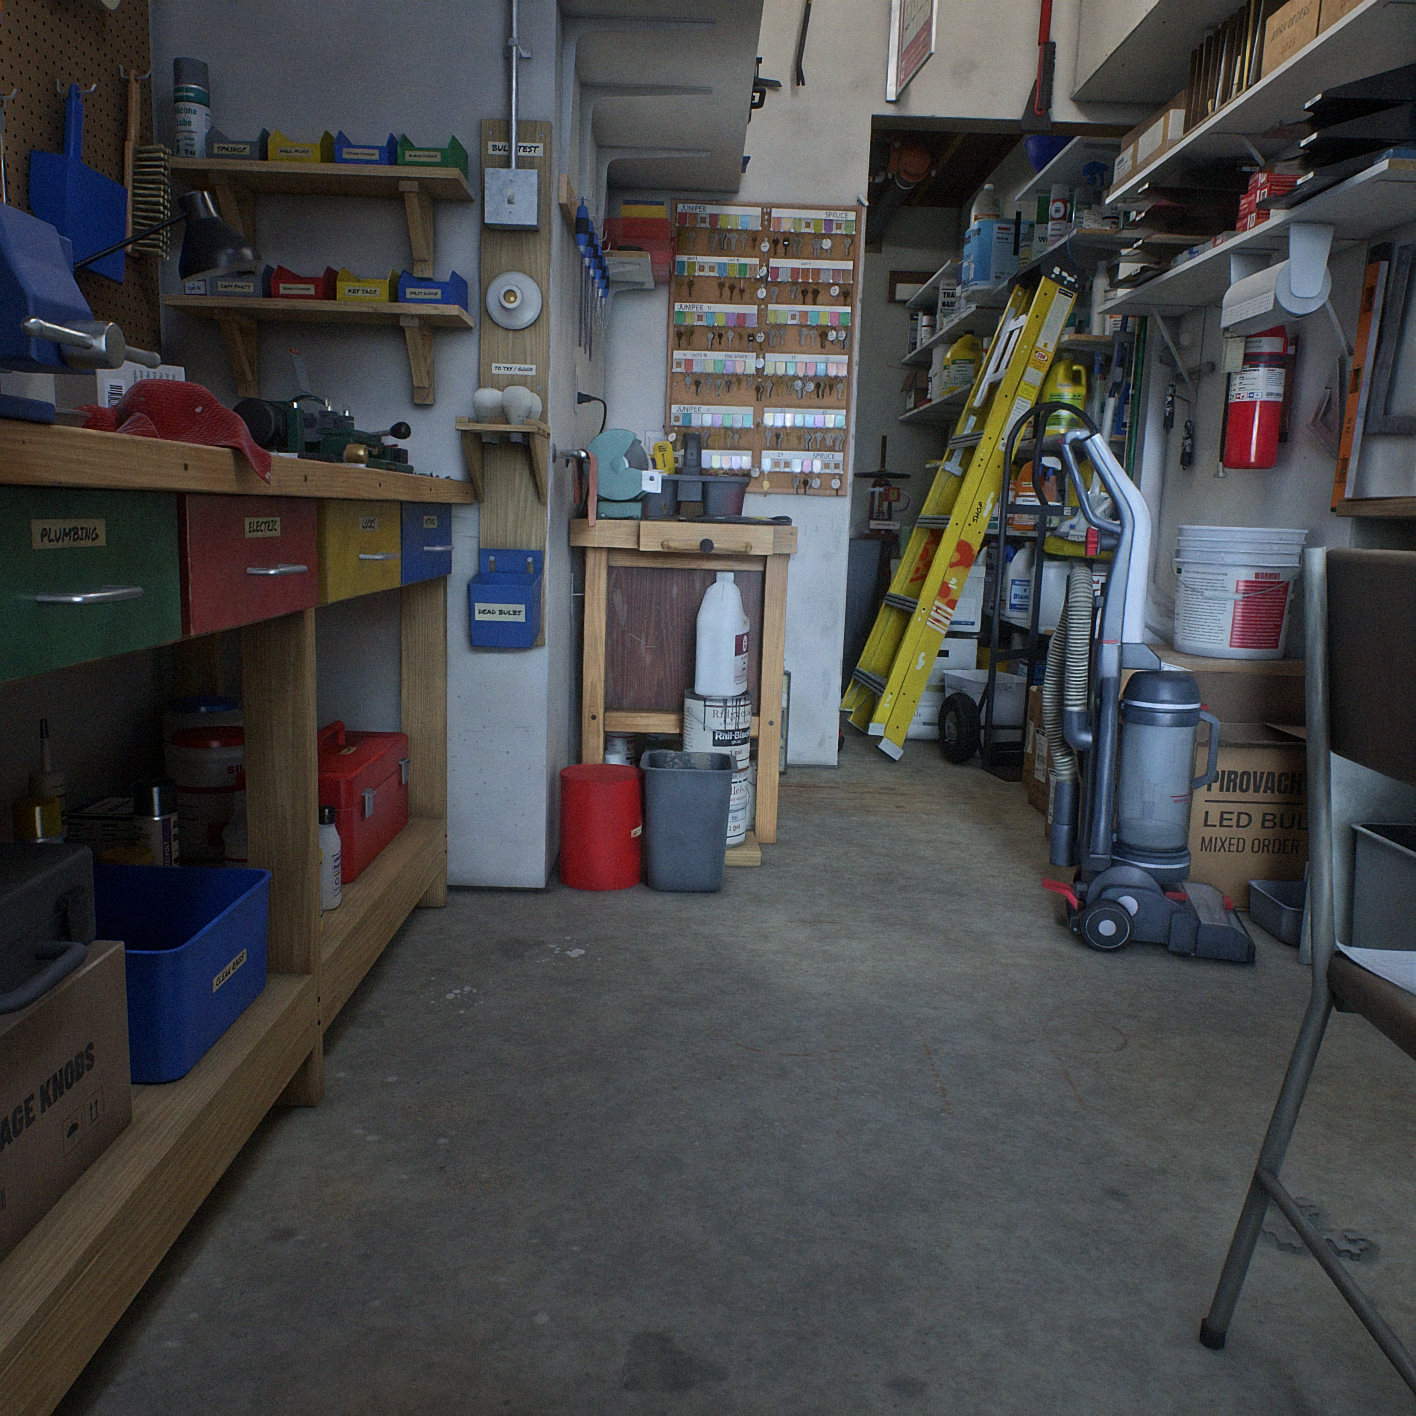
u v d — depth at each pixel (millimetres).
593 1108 1684
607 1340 1214
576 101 2742
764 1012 2029
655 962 2238
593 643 2990
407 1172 1506
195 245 1905
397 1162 1529
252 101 2349
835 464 3855
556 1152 1565
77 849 1166
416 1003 2017
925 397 6823
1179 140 3174
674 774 2596
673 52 2608
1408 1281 1355
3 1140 992
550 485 2488
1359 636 1045
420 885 2270
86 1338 1025
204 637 2403
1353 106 2350
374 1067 1784
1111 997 2146
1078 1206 1482
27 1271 987
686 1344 1212
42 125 1910
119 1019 1191
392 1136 1591
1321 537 2885
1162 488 3878
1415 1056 993
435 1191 1467
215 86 2344
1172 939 2354
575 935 2366
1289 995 2184
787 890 2697
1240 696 2824
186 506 1135
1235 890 2643
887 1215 1449
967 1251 1383
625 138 3221
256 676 1559
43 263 744
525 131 2344
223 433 1176
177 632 1119
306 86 2345
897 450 7316
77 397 1546
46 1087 1057
